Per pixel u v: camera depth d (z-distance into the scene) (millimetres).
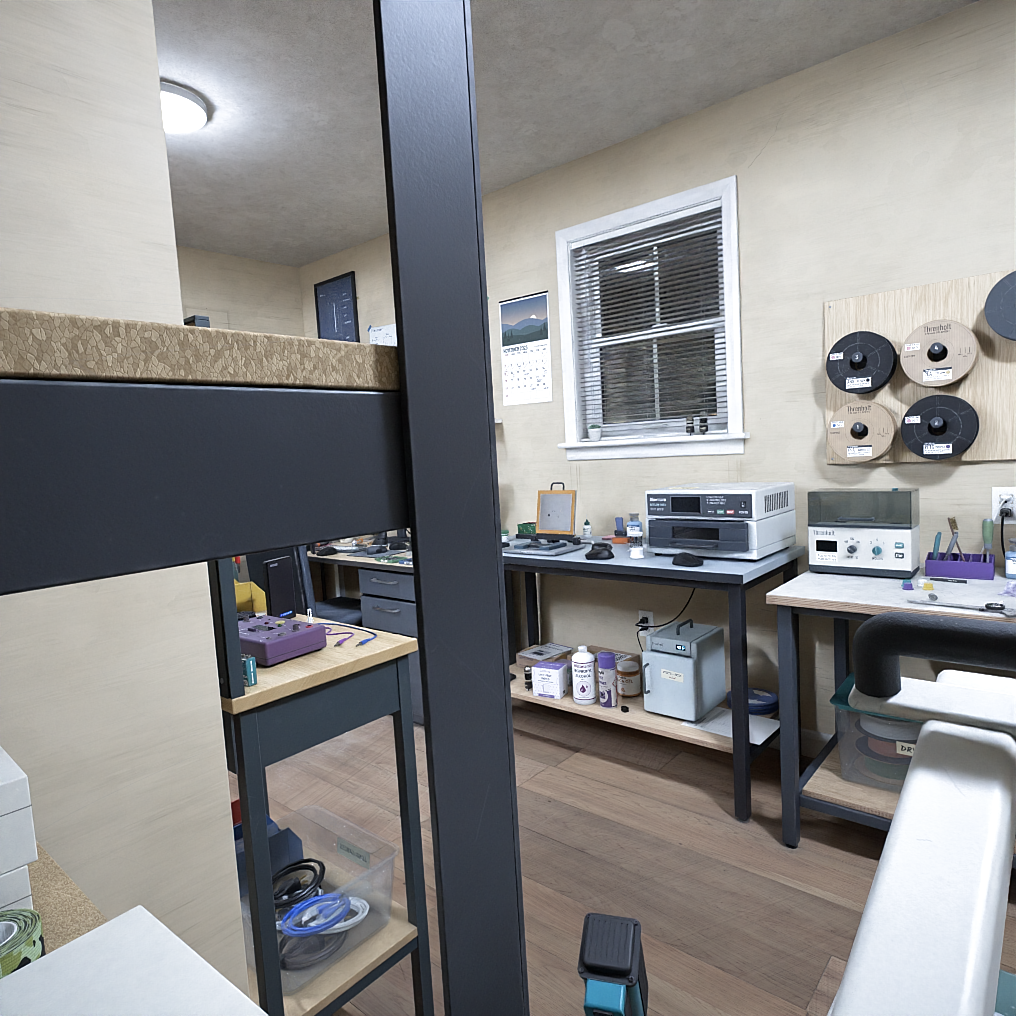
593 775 2474
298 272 4317
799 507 2462
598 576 2380
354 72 2164
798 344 2406
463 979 200
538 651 3057
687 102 2482
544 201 3045
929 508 2197
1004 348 2015
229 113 2372
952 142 2057
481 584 204
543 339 3125
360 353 174
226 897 996
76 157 837
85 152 844
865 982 180
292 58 2070
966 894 198
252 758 1048
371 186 3086
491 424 207
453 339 194
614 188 2812
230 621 1008
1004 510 2038
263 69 2118
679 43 2108
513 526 3368
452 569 195
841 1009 176
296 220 3466
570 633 3205
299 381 161
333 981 1190
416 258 183
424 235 185
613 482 2964
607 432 3050
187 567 947
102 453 128
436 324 189
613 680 2520
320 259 4163
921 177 2118
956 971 178
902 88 2125
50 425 122
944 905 196
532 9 1904
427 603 187
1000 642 250
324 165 2837
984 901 195
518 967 220
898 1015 171
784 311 2425
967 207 2050
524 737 2832
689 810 2205
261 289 4126
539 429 3199
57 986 273
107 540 129
